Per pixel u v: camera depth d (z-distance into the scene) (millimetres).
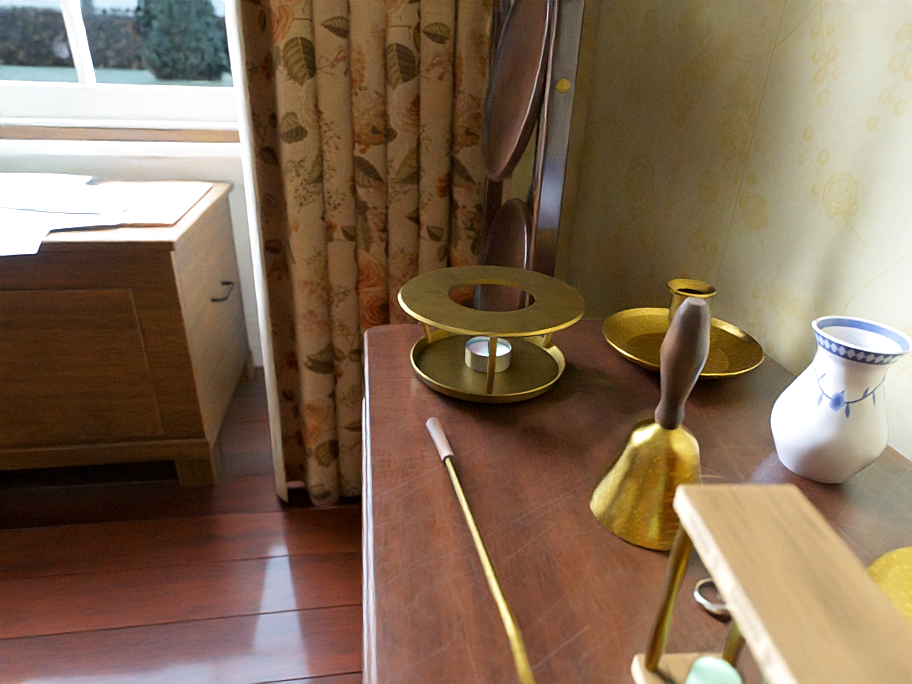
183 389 1094
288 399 1117
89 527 1078
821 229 536
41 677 820
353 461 1130
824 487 378
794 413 376
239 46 802
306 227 900
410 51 838
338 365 1033
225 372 1316
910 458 455
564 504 355
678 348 298
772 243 602
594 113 1053
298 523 1106
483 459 392
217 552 1035
